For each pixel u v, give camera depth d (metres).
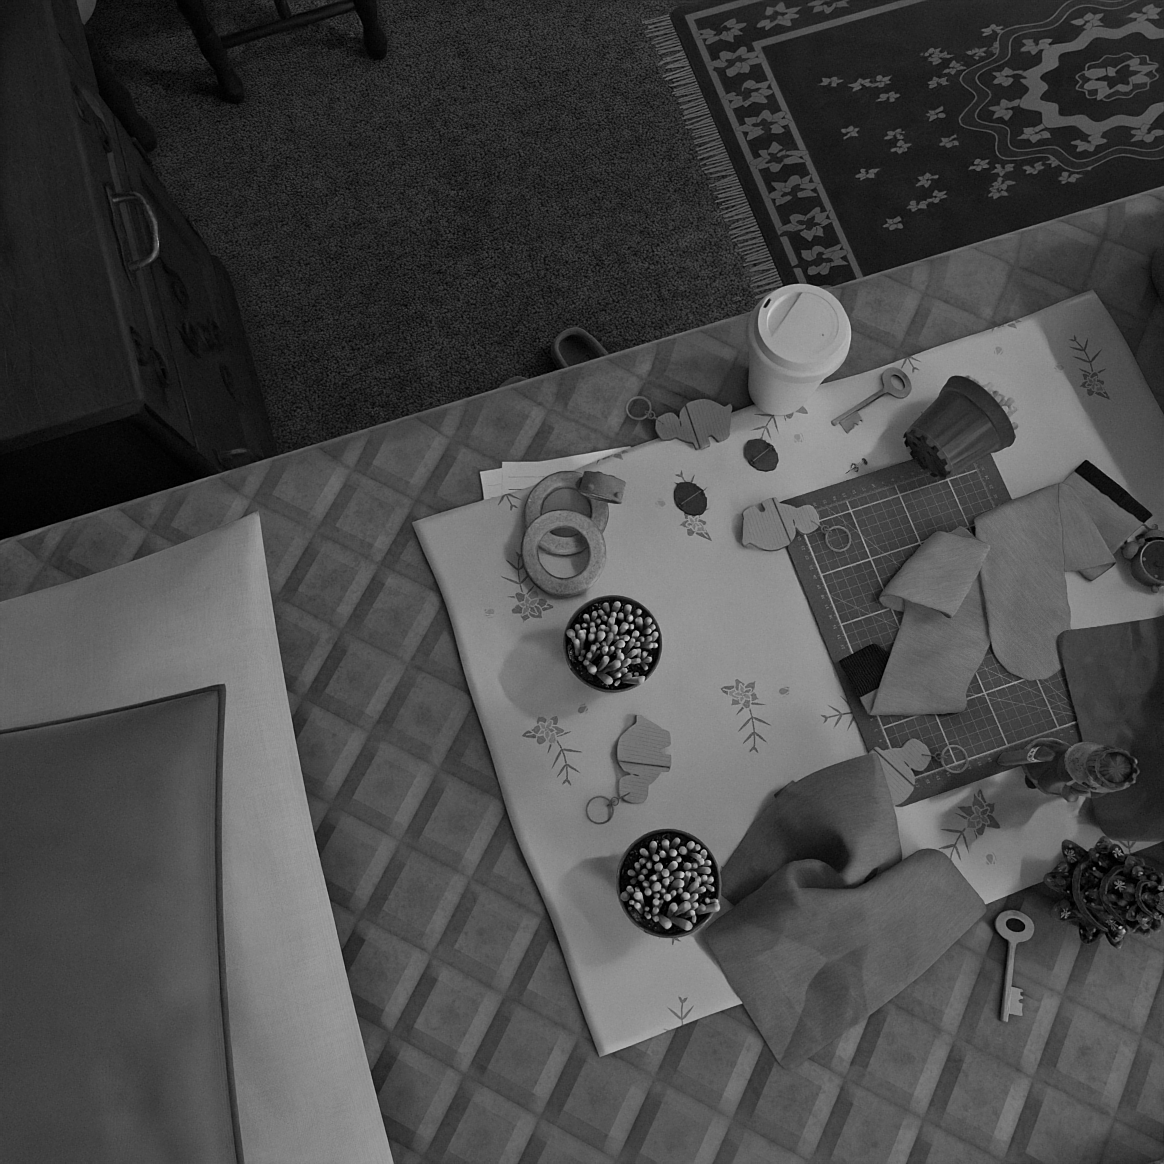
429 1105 0.811
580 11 1.814
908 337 0.978
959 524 0.924
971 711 0.882
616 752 0.877
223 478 0.953
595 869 0.852
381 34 1.742
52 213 1.011
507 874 0.855
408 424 0.965
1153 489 0.934
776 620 0.905
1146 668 0.889
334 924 0.789
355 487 0.942
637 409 0.959
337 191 1.724
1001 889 0.847
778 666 0.895
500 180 1.729
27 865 0.609
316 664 0.899
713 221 1.707
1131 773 0.743
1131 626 0.900
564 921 0.842
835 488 0.933
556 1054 0.819
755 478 0.938
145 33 1.806
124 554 0.927
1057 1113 0.808
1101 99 1.758
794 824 0.842
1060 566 0.909
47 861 0.612
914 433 0.893
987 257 1.004
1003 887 0.847
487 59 1.790
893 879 0.802
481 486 0.941
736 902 0.844
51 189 1.018
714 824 0.861
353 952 0.839
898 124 1.747
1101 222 1.013
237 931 0.727
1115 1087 0.812
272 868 0.754
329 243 1.700
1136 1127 0.805
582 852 0.856
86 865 0.618
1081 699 0.880
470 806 0.868
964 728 0.878
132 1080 0.596
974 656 0.885
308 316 1.666
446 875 0.854
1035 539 0.912
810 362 0.828
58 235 1.005
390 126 1.756
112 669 0.767
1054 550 0.910
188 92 1.775
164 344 1.172
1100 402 0.956
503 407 0.964
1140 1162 0.799
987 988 0.831
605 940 0.838
